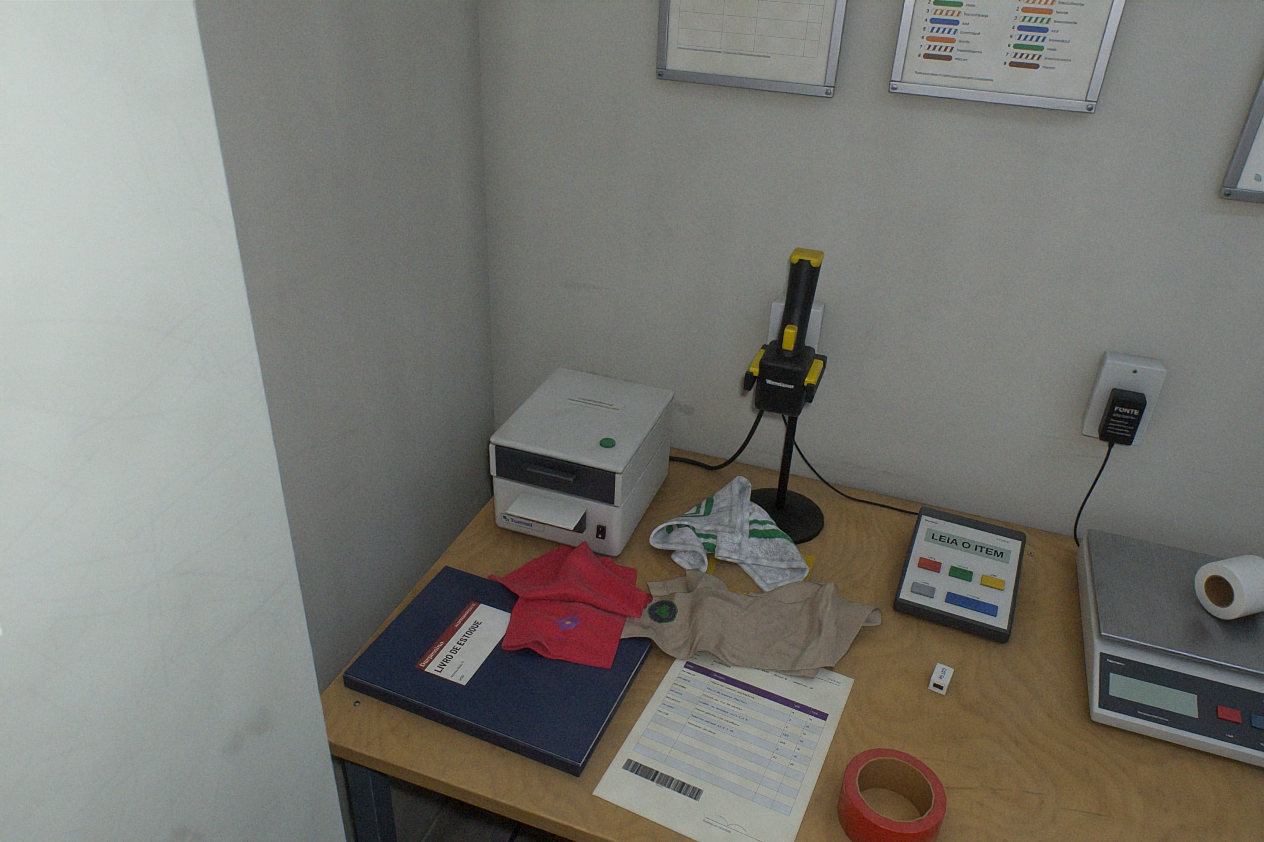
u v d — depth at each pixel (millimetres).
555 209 1474
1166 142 1145
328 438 1229
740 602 1227
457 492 1633
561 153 1426
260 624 475
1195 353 1247
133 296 356
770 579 1300
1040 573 1343
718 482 1512
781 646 1183
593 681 1100
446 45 1304
